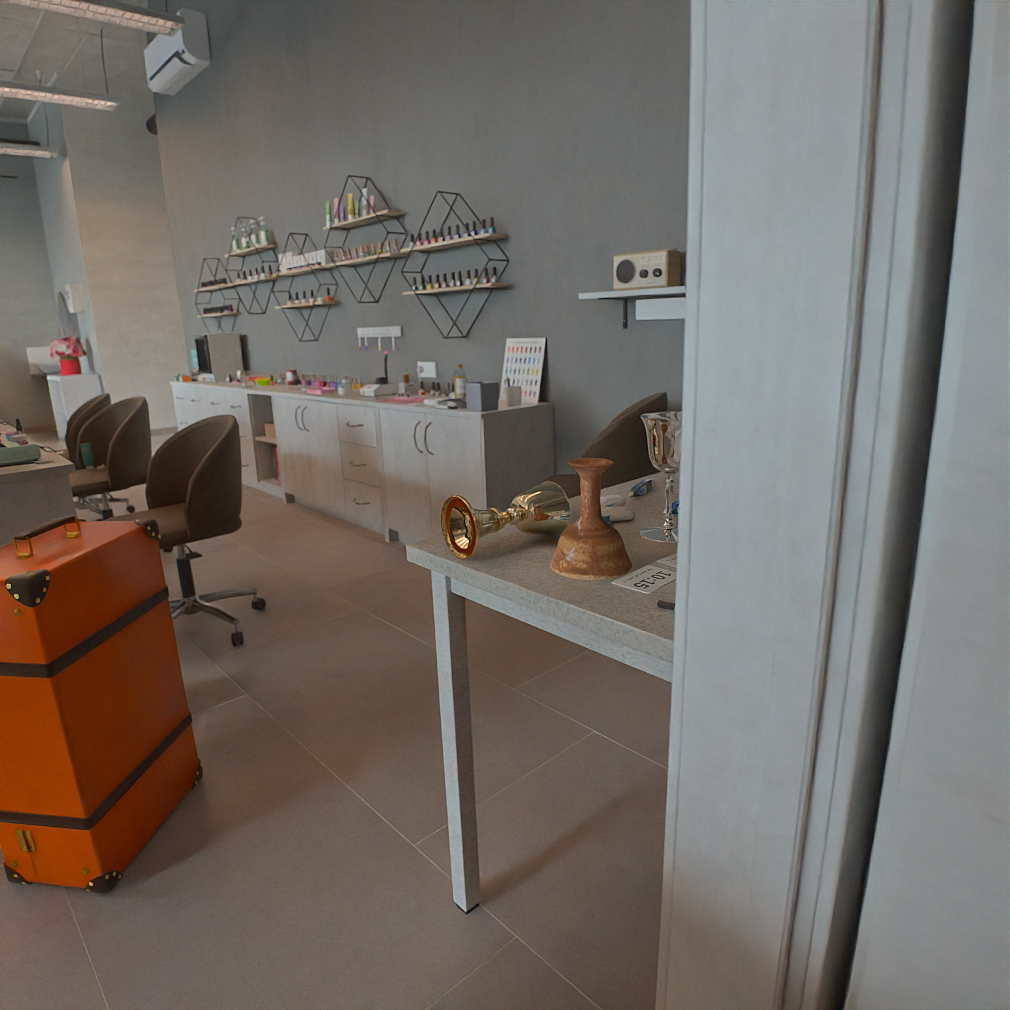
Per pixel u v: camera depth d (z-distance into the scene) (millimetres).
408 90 3454
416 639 2486
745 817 518
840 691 441
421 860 1440
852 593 423
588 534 954
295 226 4589
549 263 2996
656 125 2476
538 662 2286
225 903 1336
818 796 468
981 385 336
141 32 5925
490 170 3144
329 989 1150
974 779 373
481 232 3153
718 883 550
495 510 1060
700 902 569
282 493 4675
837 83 359
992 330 328
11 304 8273
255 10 4433
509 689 2122
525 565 1007
